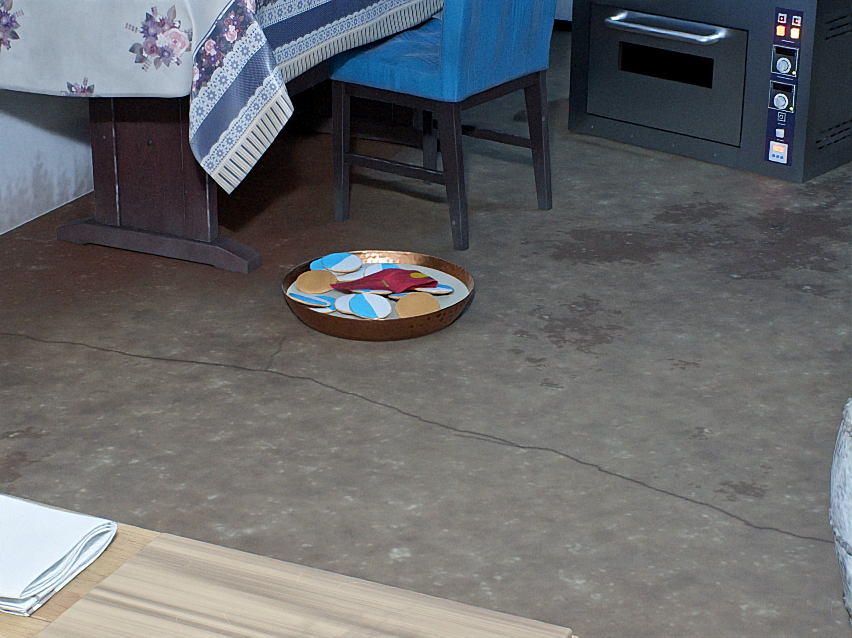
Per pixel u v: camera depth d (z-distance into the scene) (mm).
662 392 4089
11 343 4320
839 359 4267
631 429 3912
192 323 4442
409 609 1673
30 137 5069
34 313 4494
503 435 3881
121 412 3973
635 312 4528
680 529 3506
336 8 4653
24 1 4395
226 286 4672
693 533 3492
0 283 4680
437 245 4965
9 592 1680
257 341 4342
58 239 4979
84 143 5302
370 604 1681
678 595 3280
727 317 4502
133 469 3723
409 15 5040
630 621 3198
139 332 4388
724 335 4396
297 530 3492
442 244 4972
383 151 5759
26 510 1826
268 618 1657
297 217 5170
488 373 4179
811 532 3498
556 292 4649
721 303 4587
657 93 5727
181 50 4250
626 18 5723
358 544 3444
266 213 5200
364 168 5595
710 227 5116
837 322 4477
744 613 3225
